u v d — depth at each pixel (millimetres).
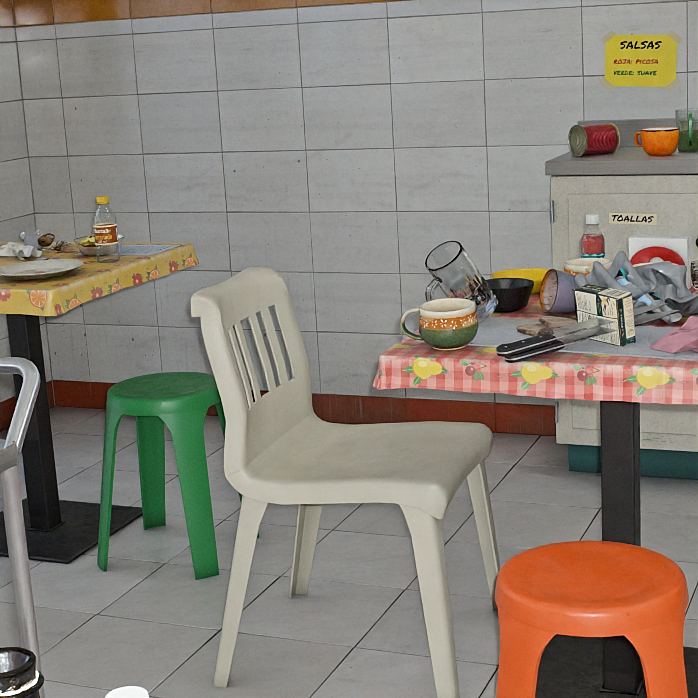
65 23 4725
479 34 4185
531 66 4147
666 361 2203
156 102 4660
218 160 4620
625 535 2593
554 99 4144
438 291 4429
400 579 3311
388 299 4502
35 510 3755
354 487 2642
